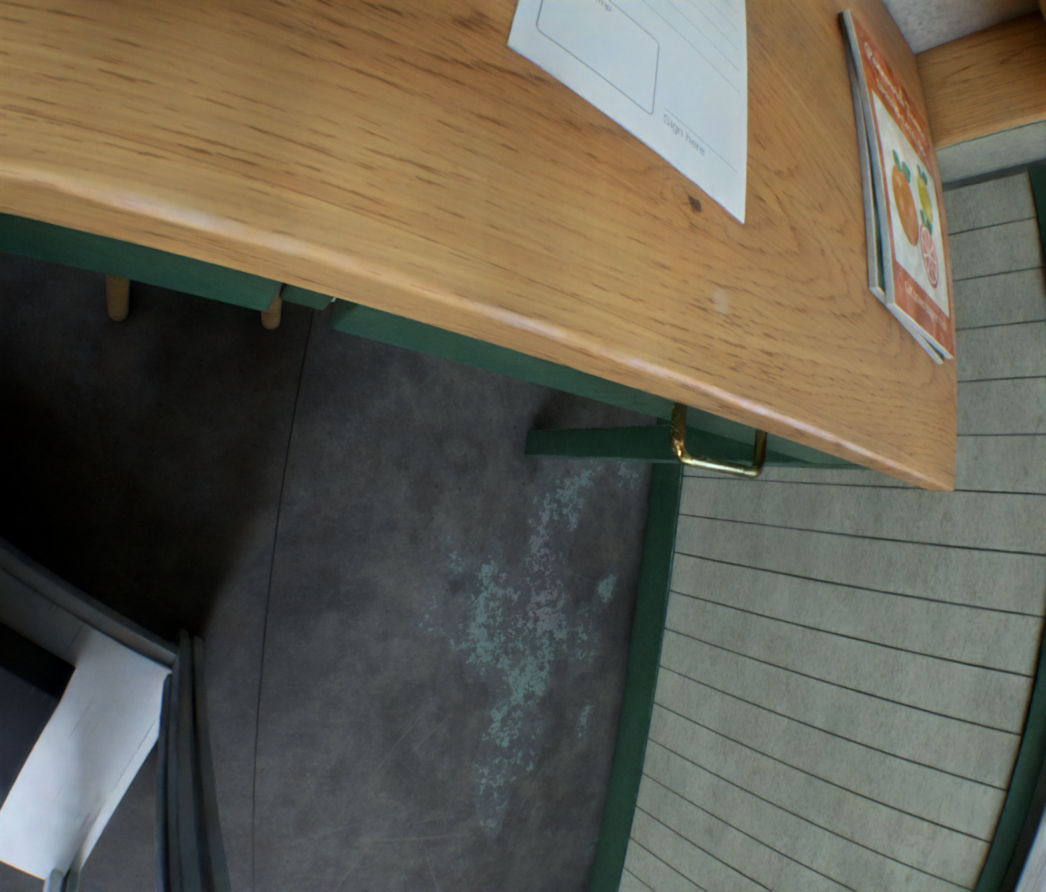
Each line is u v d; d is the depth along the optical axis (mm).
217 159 106
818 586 904
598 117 175
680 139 201
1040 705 546
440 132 139
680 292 199
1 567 473
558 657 1131
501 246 151
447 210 140
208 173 105
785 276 252
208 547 738
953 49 490
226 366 756
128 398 675
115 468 664
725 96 225
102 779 516
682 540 1192
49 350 609
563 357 186
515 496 1066
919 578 755
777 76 264
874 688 777
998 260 698
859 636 820
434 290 139
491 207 149
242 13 106
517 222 154
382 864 878
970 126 480
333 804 832
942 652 698
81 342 635
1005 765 569
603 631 1211
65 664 499
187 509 722
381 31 128
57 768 485
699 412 358
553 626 1122
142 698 556
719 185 217
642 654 1223
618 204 180
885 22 461
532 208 158
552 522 1122
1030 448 637
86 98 88
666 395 226
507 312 152
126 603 666
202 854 292
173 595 706
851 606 844
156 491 697
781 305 248
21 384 587
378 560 897
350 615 866
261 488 786
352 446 873
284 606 802
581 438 931
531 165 157
